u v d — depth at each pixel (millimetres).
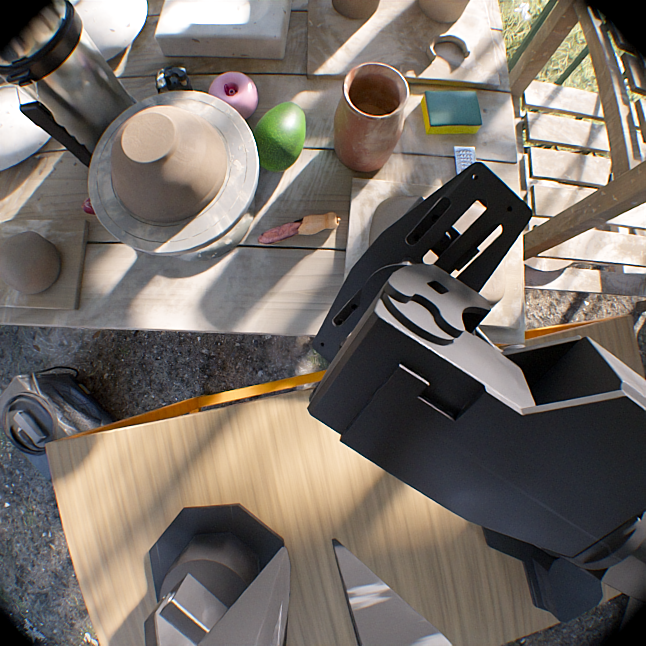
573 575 475
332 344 247
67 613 1264
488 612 522
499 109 532
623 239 769
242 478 532
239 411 540
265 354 1355
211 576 443
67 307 487
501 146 527
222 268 506
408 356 105
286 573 121
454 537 530
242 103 485
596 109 794
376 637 78
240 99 482
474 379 102
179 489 530
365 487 534
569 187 1111
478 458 108
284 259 509
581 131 787
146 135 339
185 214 387
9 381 1331
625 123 467
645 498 98
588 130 788
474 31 530
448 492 117
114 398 1334
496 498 112
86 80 365
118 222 393
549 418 97
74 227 496
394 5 531
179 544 515
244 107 489
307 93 528
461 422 105
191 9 510
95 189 396
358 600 92
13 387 1035
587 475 100
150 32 534
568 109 791
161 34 485
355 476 535
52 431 1030
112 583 516
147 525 525
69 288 489
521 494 109
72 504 524
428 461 114
